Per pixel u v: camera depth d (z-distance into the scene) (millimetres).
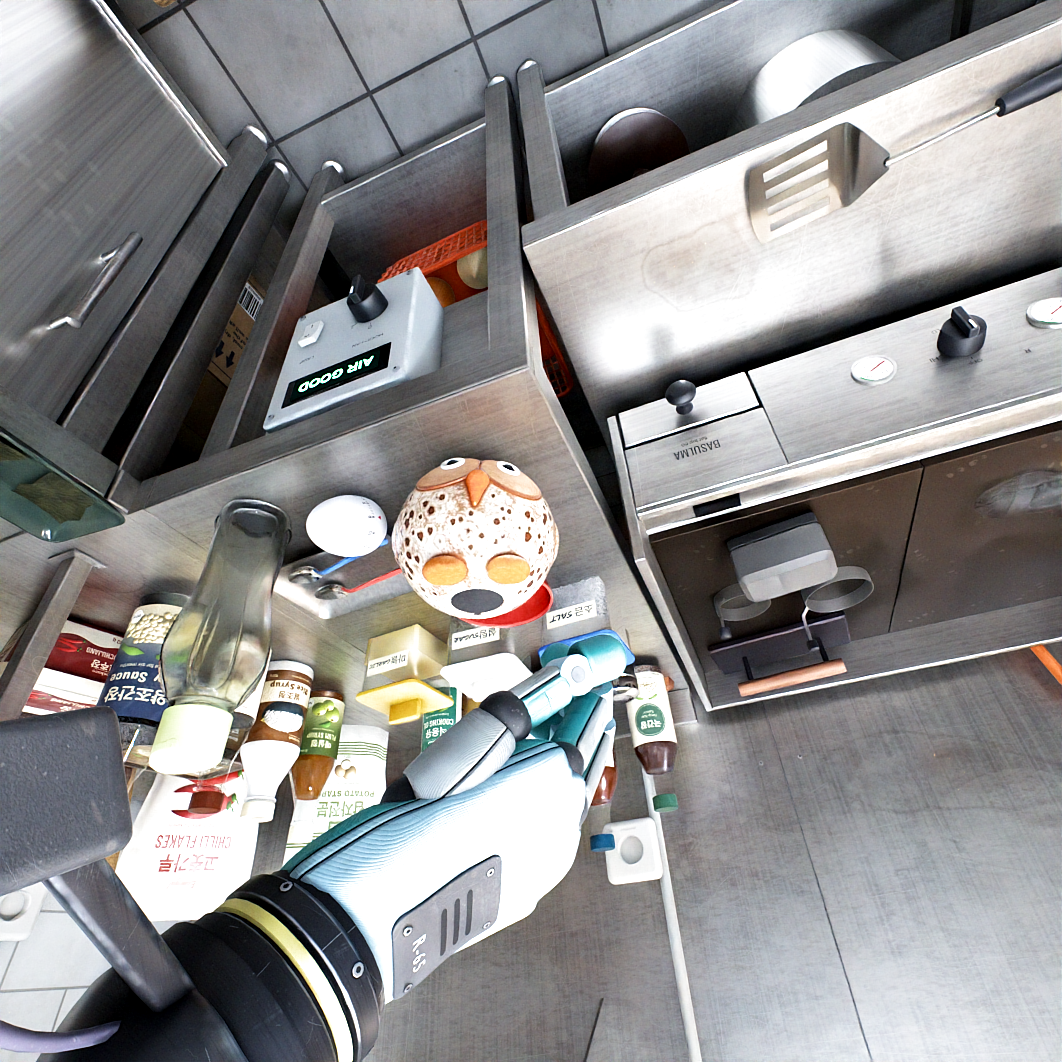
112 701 578
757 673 940
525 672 706
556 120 896
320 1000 147
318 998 147
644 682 896
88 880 105
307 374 587
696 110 900
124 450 606
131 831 102
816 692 952
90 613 686
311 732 853
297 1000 143
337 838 178
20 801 90
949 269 625
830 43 798
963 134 521
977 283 641
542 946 891
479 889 190
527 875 208
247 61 958
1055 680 846
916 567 749
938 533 690
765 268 608
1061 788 778
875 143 505
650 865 863
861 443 563
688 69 858
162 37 926
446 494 456
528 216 1006
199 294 796
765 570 620
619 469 655
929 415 553
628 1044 791
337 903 165
